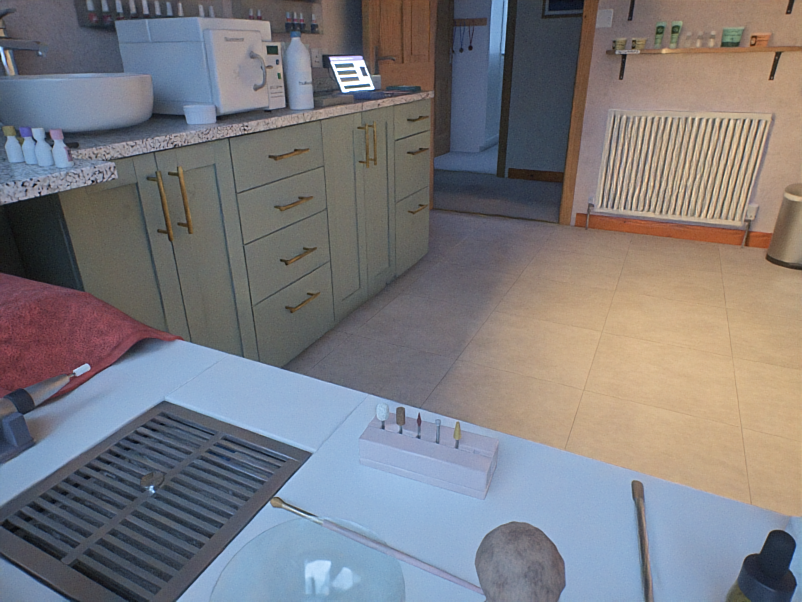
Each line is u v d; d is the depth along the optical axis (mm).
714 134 2904
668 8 2864
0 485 407
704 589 321
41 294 555
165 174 1305
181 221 1373
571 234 3346
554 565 217
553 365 1964
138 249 1283
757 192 2992
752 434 1602
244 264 1614
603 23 3013
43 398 462
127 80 1236
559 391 1815
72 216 1117
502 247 3145
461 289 2601
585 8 3018
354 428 461
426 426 421
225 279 1564
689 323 2248
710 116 2885
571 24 4183
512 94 4572
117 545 357
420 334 2194
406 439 407
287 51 1743
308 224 1873
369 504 384
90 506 419
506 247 3144
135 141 1201
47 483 409
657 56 2965
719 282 2632
